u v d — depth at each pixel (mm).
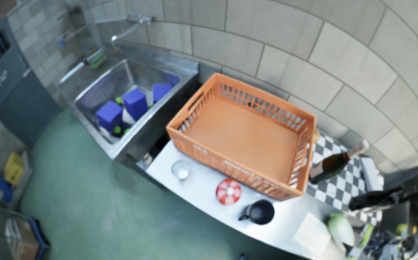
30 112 1202
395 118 346
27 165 1057
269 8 428
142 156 838
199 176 550
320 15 339
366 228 293
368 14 208
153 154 1314
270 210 429
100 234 993
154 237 1077
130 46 1005
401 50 180
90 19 985
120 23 871
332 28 346
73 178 1268
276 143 622
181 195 507
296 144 622
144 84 1144
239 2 465
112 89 1020
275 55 576
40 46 943
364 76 375
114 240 993
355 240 356
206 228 1162
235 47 652
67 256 712
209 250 1048
